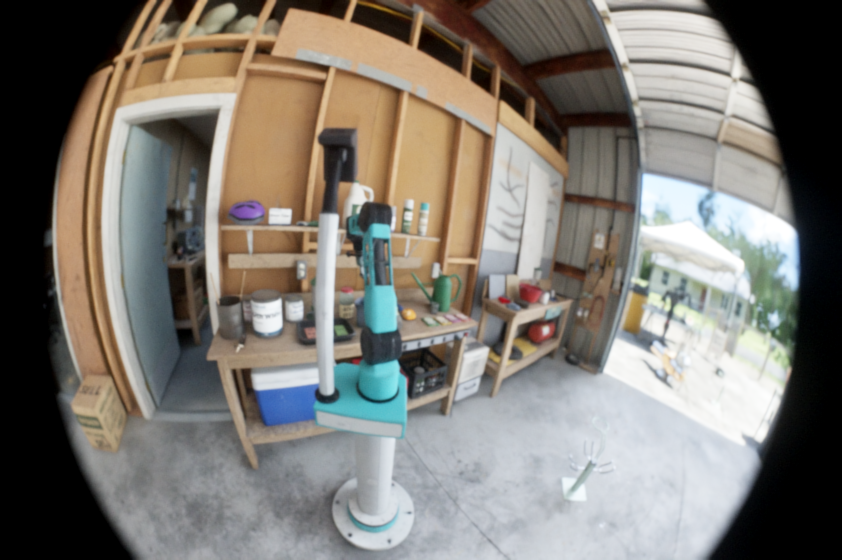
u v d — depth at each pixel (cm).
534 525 90.9
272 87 102.4
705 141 92.5
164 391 106.6
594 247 286.1
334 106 130.6
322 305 61.7
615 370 278.6
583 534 74.2
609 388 233.9
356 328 132.7
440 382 185.1
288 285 146.3
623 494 90.9
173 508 40.1
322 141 51.3
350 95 133.8
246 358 84.2
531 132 234.0
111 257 51.6
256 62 88.7
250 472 95.8
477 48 183.7
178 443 80.3
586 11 101.0
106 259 47.8
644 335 448.8
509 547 79.5
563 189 320.2
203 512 53.0
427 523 97.2
